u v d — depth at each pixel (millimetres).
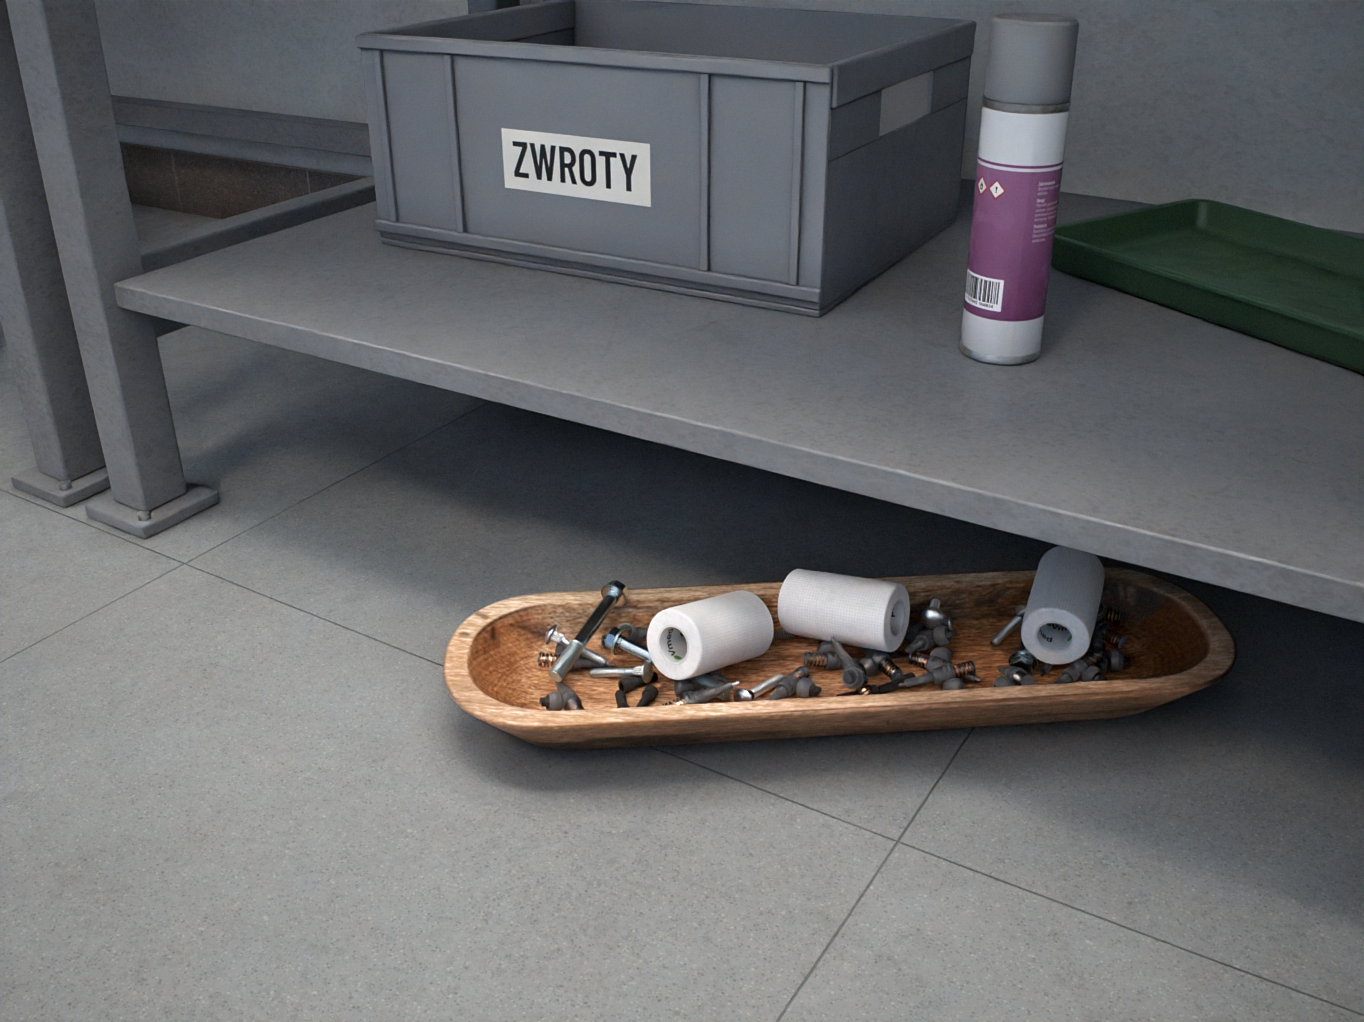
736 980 627
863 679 776
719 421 722
